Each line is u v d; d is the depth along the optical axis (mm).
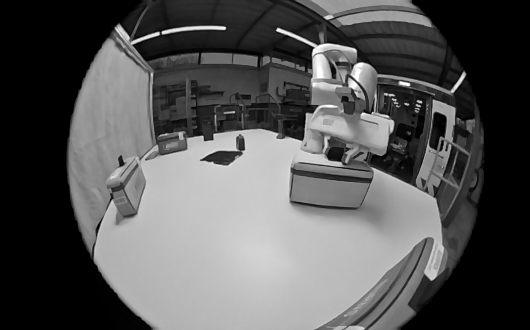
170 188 318
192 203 278
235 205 294
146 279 60
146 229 159
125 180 162
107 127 171
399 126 3427
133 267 61
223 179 401
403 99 2086
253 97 4300
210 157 552
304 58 3984
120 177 144
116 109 217
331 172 251
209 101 3534
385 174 456
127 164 194
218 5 980
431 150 1049
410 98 1720
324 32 1555
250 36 2621
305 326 57
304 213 279
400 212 234
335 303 86
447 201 735
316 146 658
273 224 247
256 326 59
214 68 3156
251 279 134
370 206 282
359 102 227
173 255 136
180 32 1471
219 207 281
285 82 3958
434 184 982
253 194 340
